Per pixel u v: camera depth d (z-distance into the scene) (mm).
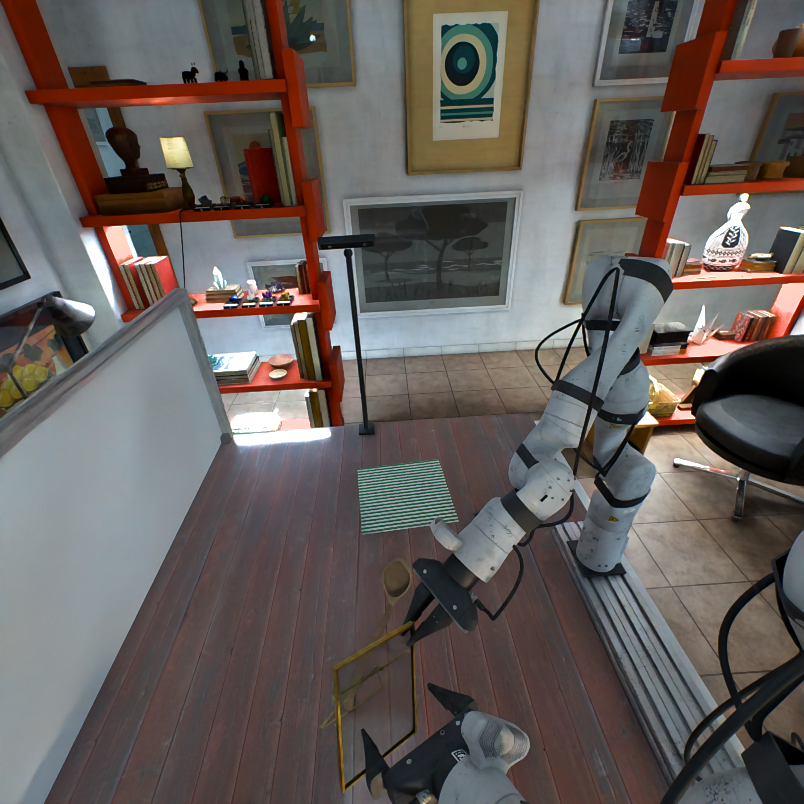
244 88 1581
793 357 2078
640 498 848
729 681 280
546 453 645
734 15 1617
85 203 1831
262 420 2593
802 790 223
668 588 1741
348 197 3006
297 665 876
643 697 766
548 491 576
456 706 518
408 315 3466
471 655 879
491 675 844
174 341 1252
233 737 773
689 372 3269
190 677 864
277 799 697
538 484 577
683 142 1870
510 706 797
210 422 1467
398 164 2908
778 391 2170
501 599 982
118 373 979
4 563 663
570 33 2568
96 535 871
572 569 1024
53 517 764
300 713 801
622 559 1064
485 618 945
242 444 1538
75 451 829
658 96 2721
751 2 1556
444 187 3000
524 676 840
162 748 763
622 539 923
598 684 823
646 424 2320
